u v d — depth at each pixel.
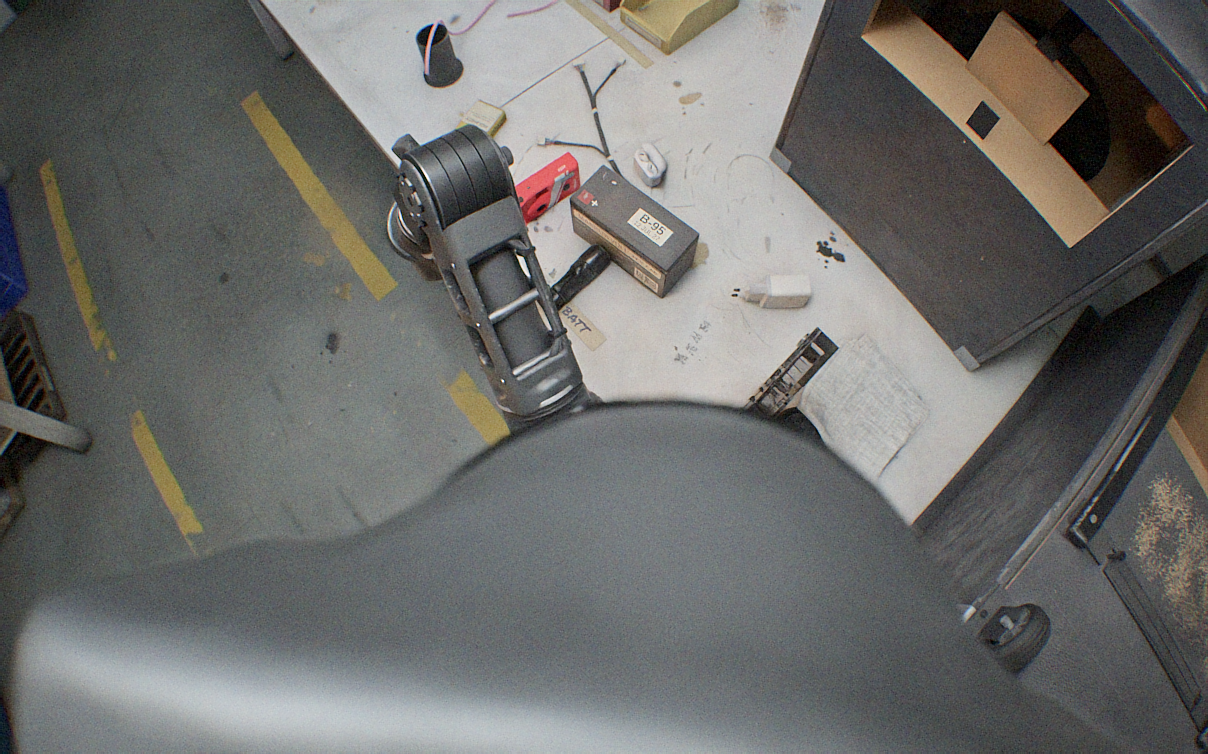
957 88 0.658
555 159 0.978
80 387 1.694
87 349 1.722
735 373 0.912
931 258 0.828
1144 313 0.740
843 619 0.092
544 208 0.940
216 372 1.715
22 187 1.863
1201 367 0.757
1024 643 0.478
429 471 1.672
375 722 0.068
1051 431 0.741
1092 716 0.521
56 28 2.067
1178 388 0.578
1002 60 0.610
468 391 1.717
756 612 0.089
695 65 1.022
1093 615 0.544
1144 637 0.538
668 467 0.111
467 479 0.126
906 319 0.935
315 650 0.074
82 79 1.974
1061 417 0.747
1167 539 0.560
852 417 0.897
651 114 0.999
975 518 0.731
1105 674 0.530
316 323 1.750
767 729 0.072
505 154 0.503
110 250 1.797
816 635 0.087
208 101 1.921
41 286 1.769
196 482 1.646
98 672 0.067
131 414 1.681
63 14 2.088
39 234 1.814
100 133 1.905
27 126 1.933
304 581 0.098
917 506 0.877
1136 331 0.722
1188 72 0.355
